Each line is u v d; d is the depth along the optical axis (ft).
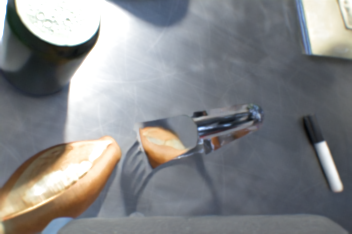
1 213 1.046
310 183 1.833
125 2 1.541
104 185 1.177
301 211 1.755
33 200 1.060
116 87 1.423
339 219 1.874
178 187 1.452
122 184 1.338
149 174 1.402
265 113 1.796
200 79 1.643
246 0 1.928
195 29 1.701
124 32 1.502
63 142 1.269
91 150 1.172
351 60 2.280
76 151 1.138
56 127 1.269
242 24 1.868
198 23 1.719
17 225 1.043
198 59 1.666
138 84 1.475
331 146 1.984
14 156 1.180
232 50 1.788
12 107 1.214
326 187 1.884
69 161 1.107
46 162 1.098
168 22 1.631
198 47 1.683
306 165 1.851
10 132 1.192
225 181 1.574
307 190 1.810
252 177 1.655
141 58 1.513
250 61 1.832
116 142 1.300
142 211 1.351
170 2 1.664
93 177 1.106
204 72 1.665
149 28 1.570
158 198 1.397
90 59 1.397
